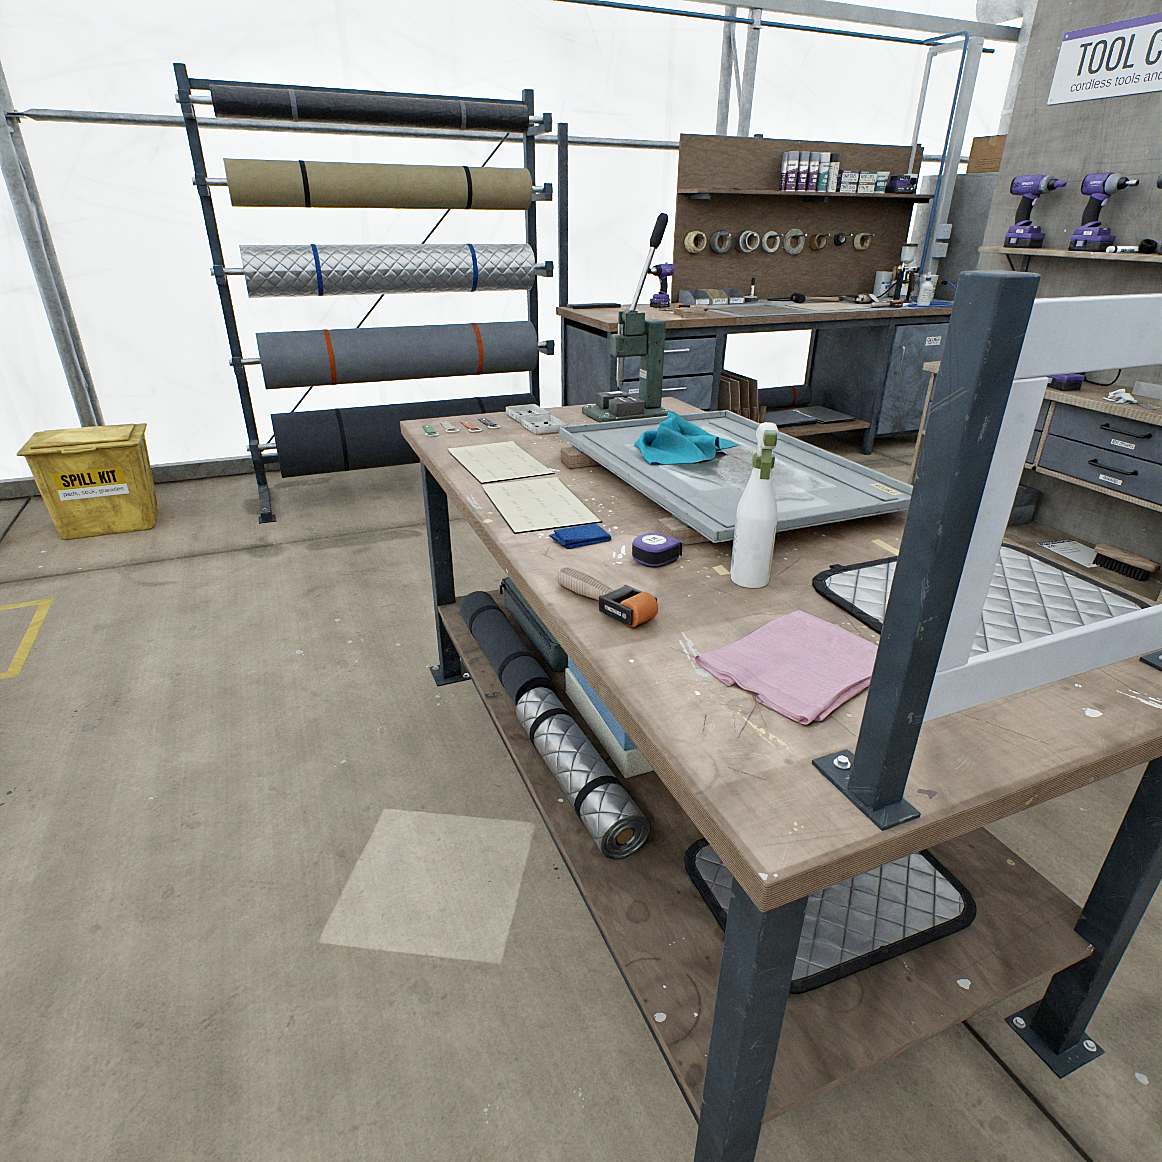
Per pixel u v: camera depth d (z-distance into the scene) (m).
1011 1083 1.334
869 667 0.974
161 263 3.801
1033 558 1.312
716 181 4.367
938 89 5.128
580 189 4.464
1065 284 2.573
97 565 3.219
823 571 1.256
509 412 2.193
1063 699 0.939
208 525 3.637
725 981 0.879
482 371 3.944
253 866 1.756
